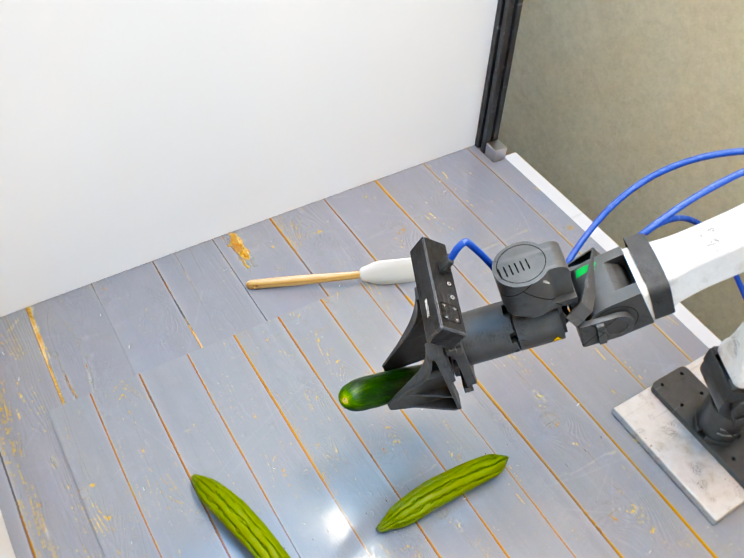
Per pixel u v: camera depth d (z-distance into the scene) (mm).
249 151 1214
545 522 973
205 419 1061
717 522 978
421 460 1029
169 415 1064
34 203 1071
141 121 1076
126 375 1109
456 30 1266
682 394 1085
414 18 1204
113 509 967
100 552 931
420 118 1363
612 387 1120
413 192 1392
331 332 1170
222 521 936
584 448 1050
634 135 1637
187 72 1062
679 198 1585
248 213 1302
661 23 1460
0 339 1144
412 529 963
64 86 979
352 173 1368
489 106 1399
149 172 1141
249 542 912
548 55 1789
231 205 1270
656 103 1548
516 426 1072
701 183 1517
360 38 1177
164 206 1199
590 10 1616
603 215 863
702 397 1082
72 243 1153
